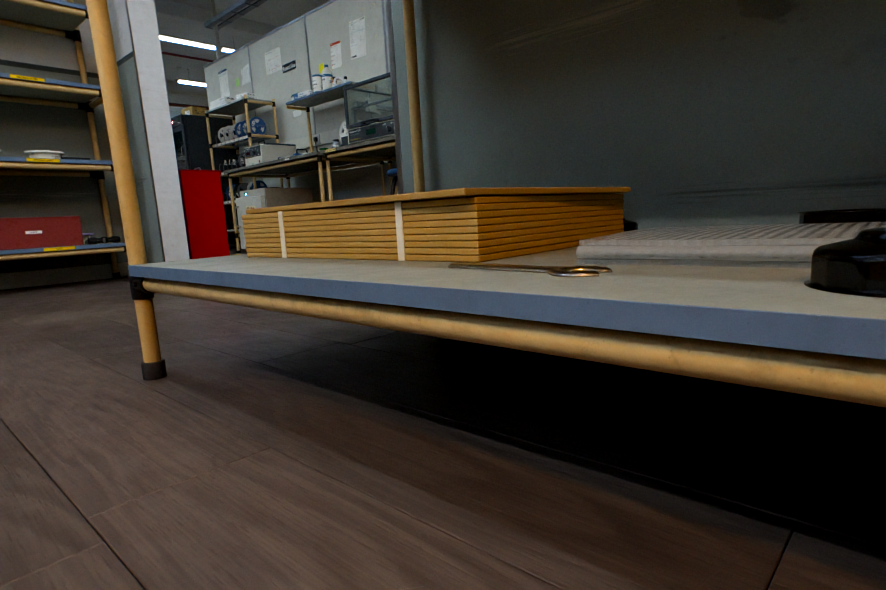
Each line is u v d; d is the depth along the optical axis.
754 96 0.895
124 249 2.733
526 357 0.949
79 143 2.902
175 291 0.789
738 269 0.425
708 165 0.959
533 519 0.452
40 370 1.044
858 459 0.525
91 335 1.372
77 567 0.422
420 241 0.654
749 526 0.426
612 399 0.721
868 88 0.798
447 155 1.366
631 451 0.566
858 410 0.642
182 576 0.403
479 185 1.312
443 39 1.315
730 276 0.389
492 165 1.277
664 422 0.636
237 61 5.787
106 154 2.996
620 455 0.559
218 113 5.705
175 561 0.422
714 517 0.441
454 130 1.337
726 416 0.644
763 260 0.476
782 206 0.893
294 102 4.716
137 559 0.427
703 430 0.608
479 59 1.253
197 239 2.985
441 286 0.419
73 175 2.859
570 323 0.339
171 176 2.741
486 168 1.290
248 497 0.514
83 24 2.881
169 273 0.772
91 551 0.442
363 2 4.346
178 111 10.010
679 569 0.381
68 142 2.866
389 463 0.570
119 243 2.710
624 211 1.077
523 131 1.204
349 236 0.741
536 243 0.681
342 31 4.573
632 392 0.744
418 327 0.447
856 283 0.293
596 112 1.083
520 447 0.591
